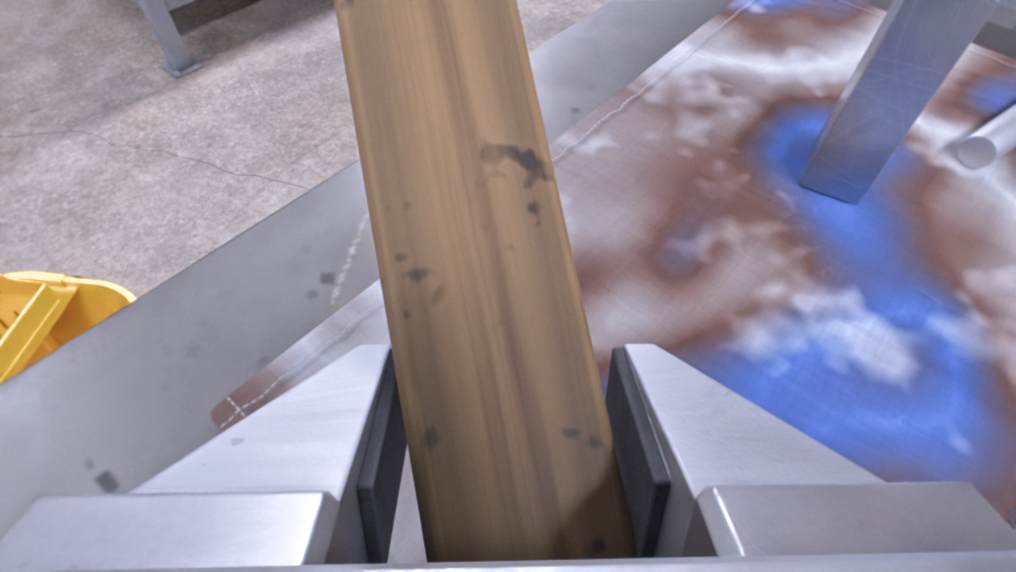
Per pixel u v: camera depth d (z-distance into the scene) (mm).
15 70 1734
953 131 287
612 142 274
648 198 253
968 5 185
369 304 215
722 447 70
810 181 254
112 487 174
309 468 65
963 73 318
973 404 197
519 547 74
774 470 66
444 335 78
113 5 1970
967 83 312
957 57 196
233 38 1870
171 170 1495
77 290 978
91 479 175
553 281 82
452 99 84
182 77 1736
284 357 201
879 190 260
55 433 183
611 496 78
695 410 77
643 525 75
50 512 53
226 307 214
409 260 79
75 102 1651
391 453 81
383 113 82
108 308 1011
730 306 219
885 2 366
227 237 1364
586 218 244
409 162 81
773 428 73
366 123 83
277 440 69
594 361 82
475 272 80
